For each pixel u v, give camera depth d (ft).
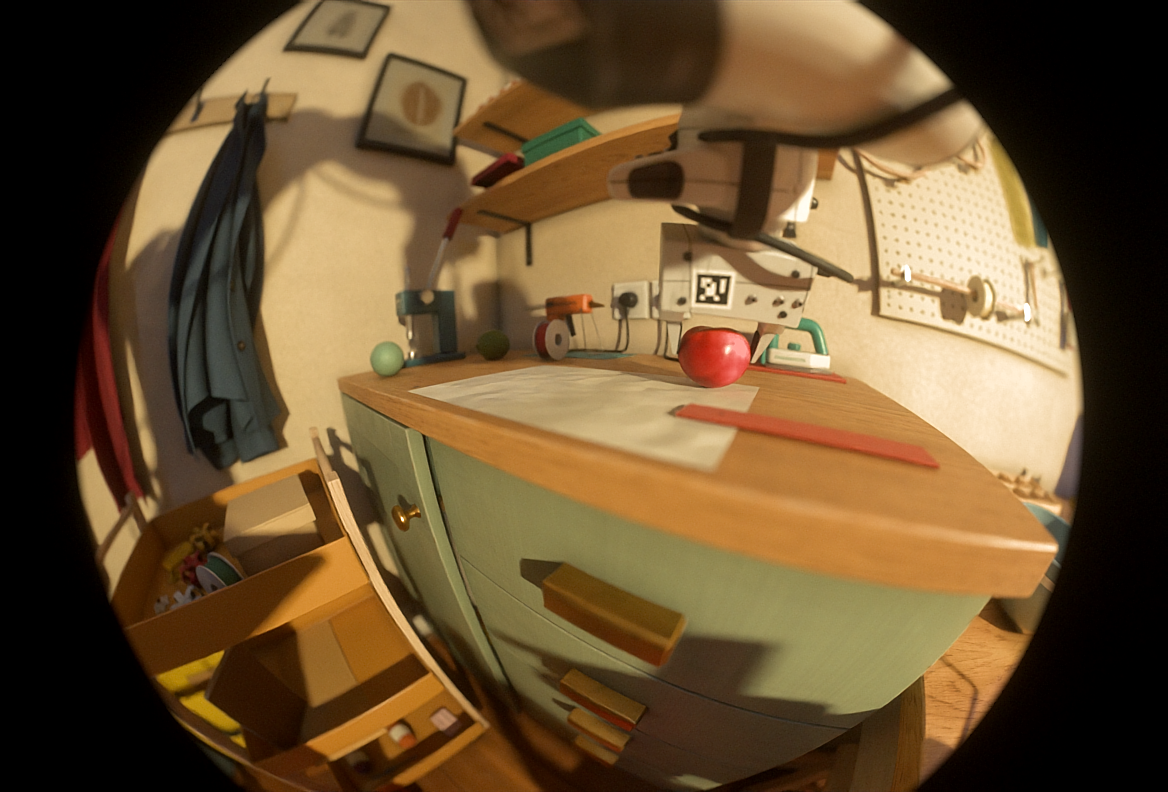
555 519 0.605
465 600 1.128
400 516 0.919
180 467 0.721
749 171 0.315
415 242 2.015
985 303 0.416
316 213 1.263
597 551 0.555
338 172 1.253
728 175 0.345
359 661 1.108
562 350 1.692
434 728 1.299
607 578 0.560
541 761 1.306
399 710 0.850
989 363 0.564
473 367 1.510
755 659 0.382
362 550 0.833
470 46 1.391
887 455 0.306
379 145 1.358
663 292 0.609
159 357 0.521
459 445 0.630
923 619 0.173
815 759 0.661
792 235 1.250
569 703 0.977
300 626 1.146
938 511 0.164
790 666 0.336
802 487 0.279
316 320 1.532
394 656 1.228
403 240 1.923
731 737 0.454
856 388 0.898
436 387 0.956
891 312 0.982
